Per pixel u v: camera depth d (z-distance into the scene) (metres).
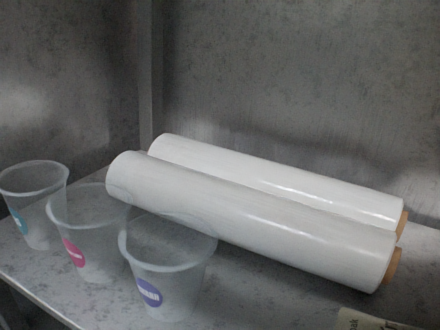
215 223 0.473
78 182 0.637
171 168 0.527
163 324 0.377
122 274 0.442
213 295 0.422
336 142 0.620
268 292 0.432
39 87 0.553
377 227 0.427
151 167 0.530
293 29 0.566
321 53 0.563
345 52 0.543
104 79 0.676
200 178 0.506
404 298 0.428
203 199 0.481
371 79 0.543
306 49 0.571
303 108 0.622
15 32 0.478
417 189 0.584
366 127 0.582
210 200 0.477
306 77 0.594
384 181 0.608
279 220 0.441
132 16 0.678
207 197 0.480
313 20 0.544
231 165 0.567
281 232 0.435
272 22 0.577
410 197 0.596
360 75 0.549
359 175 0.626
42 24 0.513
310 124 0.629
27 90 0.534
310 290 0.438
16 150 0.553
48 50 0.542
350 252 0.402
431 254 0.511
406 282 0.455
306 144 0.650
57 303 0.387
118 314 0.384
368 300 0.425
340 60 0.553
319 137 0.632
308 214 0.442
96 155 0.728
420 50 0.487
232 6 0.596
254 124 0.684
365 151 0.601
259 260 0.485
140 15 0.623
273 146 0.686
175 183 0.503
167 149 0.612
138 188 0.521
